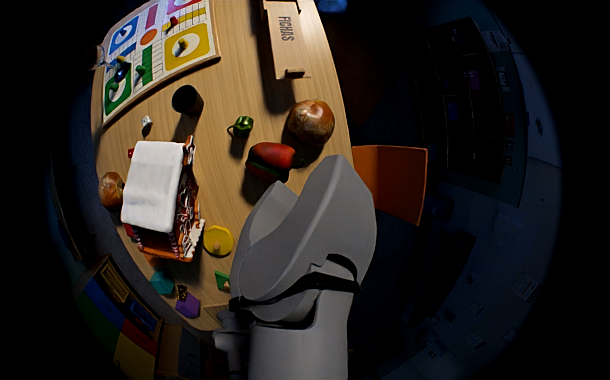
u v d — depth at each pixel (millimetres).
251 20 229
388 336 3197
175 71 209
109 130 179
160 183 172
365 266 118
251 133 313
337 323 72
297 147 349
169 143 187
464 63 579
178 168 189
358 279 114
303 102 290
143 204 156
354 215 107
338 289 90
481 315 738
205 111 270
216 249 315
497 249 773
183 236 207
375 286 1832
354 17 507
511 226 572
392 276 1911
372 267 1661
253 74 278
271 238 98
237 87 277
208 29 198
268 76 289
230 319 370
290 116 295
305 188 110
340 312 79
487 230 934
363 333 2407
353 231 105
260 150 269
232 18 213
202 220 312
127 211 141
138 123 216
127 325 444
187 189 242
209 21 189
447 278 1419
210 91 261
